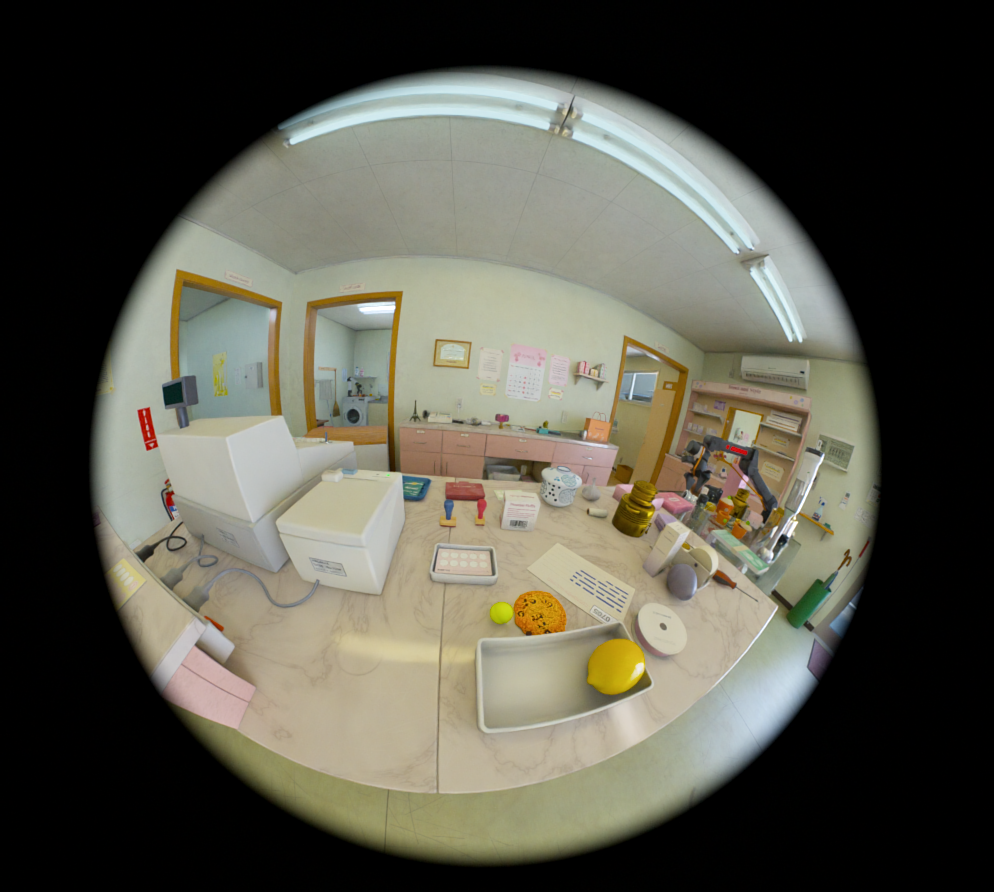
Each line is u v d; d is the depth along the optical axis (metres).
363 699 0.114
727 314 0.878
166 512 0.396
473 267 1.400
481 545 0.381
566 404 1.966
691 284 0.838
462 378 1.798
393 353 1.634
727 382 1.520
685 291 0.955
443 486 0.589
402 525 0.383
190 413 1.307
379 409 3.997
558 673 0.164
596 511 0.507
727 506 0.507
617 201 0.479
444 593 0.272
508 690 0.147
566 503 0.526
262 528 0.193
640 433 3.271
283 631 0.144
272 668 0.099
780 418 0.860
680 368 1.860
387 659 0.164
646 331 1.690
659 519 0.474
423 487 0.562
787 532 0.296
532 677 0.161
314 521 0.200
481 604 0.260
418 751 0.081
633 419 3.455
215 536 0.175
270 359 1.277
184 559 0.128
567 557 0.363
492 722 0.114
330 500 0.246
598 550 0.386
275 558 0.212
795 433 0.679
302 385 1.613
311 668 0.122
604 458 1.765
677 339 1.719
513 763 0.077
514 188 0.568
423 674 0.157
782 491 0.810
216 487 0.154
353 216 0.682
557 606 0.253
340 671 0.133
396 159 0.336
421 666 0.166
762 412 1.094
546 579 0.310
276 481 0.230
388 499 0.294
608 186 0.405
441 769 0.068
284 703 0.074
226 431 0.150
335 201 0.503
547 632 0.216
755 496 1.068
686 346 1.751
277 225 0.479
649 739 0.302
